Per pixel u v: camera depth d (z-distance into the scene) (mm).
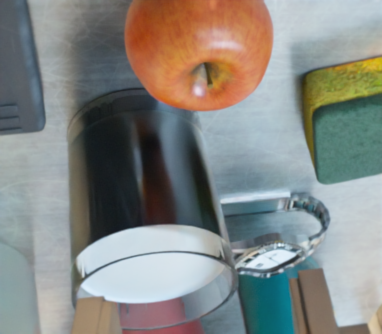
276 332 539
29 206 504
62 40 398
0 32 366
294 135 485
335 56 435
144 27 347
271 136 483
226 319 672
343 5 406
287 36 418
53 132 452
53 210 512
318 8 405
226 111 459
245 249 502
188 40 336
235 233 565
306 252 512
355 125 432
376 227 587
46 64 409
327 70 438
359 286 659
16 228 522
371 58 441
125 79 426
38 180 485
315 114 427
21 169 474
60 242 542
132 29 355
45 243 541
